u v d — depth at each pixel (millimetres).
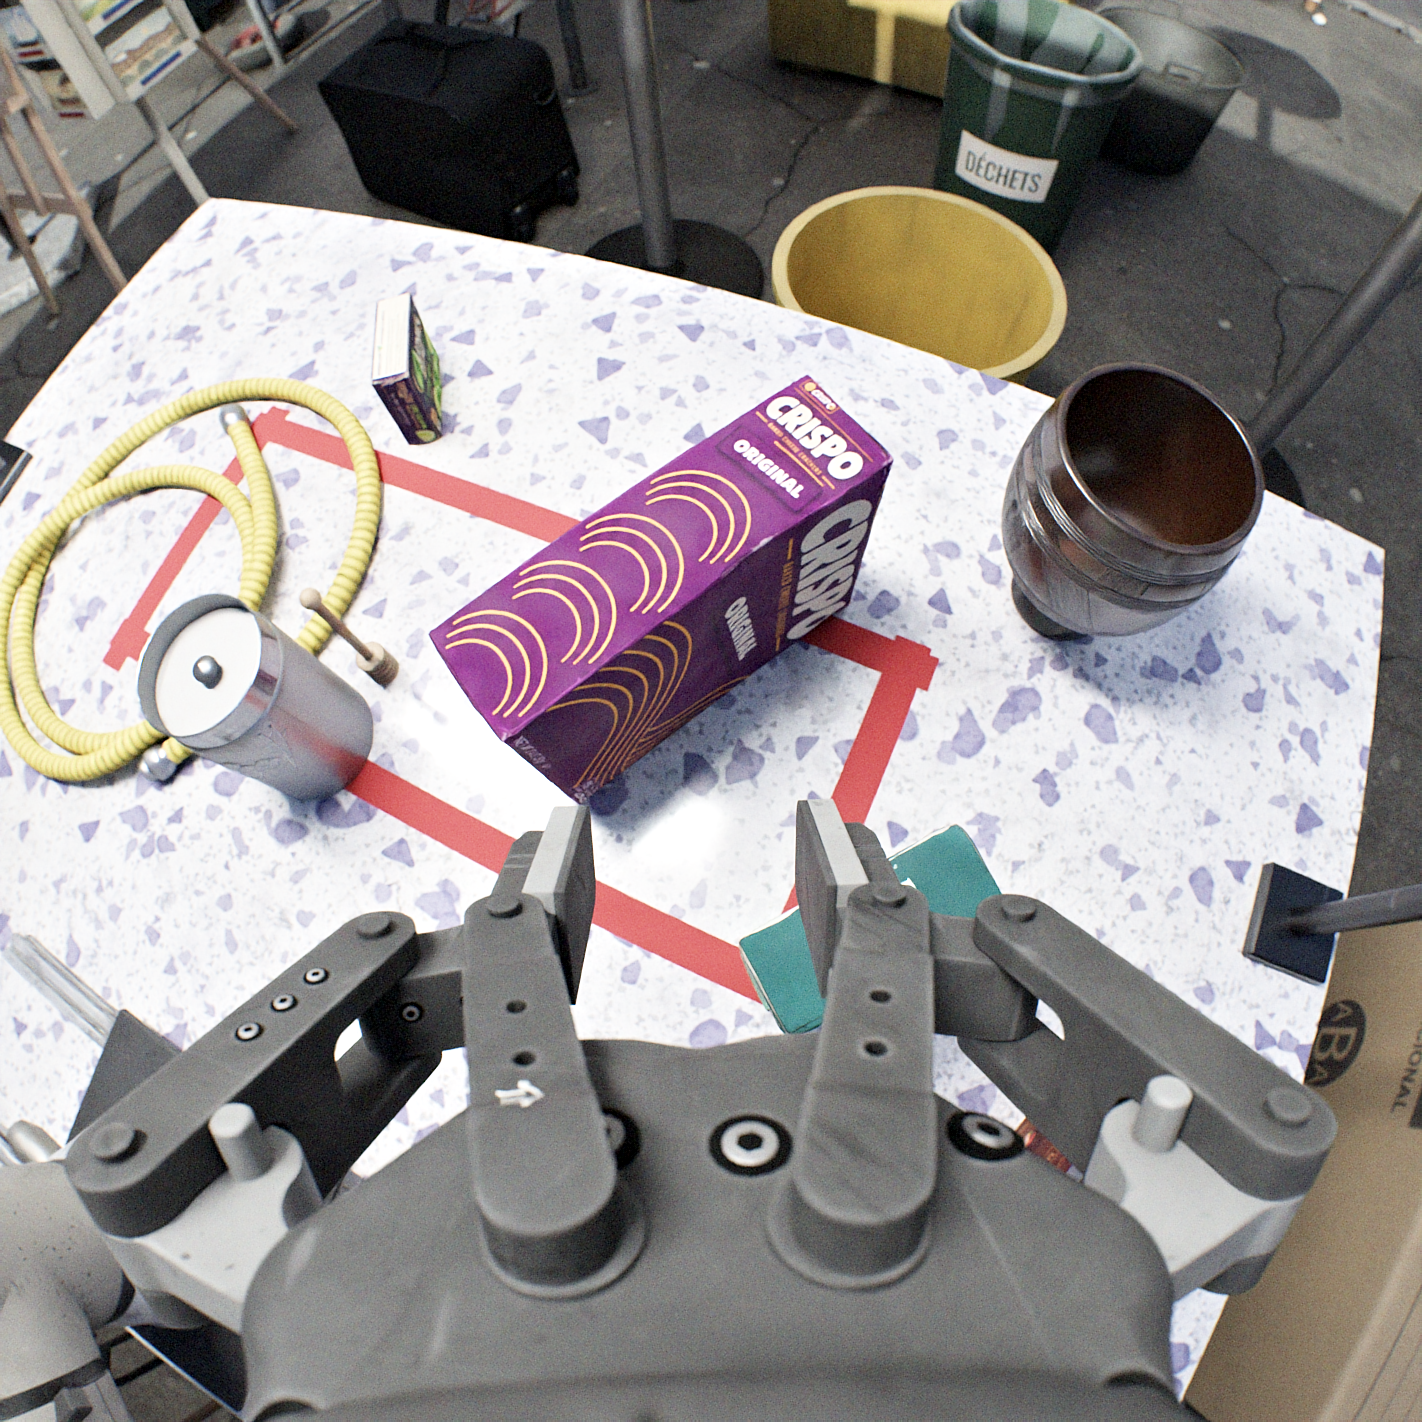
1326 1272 610
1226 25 2099
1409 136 1890
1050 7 1160
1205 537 396
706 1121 75
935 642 485
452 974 107
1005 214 1357
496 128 1413
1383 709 1236
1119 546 337
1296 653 471
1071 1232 59
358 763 469
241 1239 63
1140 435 407
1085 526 344
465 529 529
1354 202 1731
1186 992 406
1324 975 391
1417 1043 683
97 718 498
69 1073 414
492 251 625
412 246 636
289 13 2198
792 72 1926
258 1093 77
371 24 2232
